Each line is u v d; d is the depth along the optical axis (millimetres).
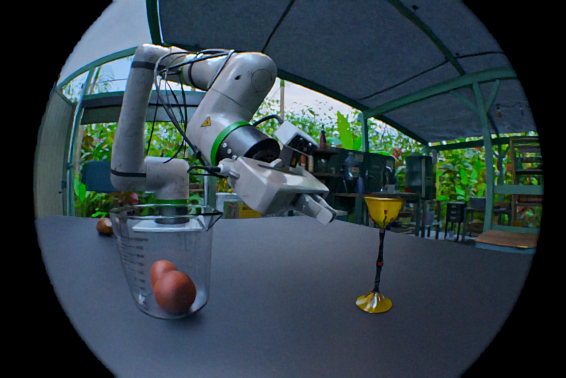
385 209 216
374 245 521
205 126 320
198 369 118
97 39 1126
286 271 363
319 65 2391
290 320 211
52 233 305
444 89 1853
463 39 1094
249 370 128
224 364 132
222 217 1982
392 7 1197
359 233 676
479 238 1130
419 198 2928
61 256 219
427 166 3106
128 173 546
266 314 222
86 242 360
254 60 314
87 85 1456
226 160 241
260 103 370
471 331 118
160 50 482
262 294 273
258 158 303
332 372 126
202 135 320
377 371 117
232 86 320
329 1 1306
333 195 2841
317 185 333
